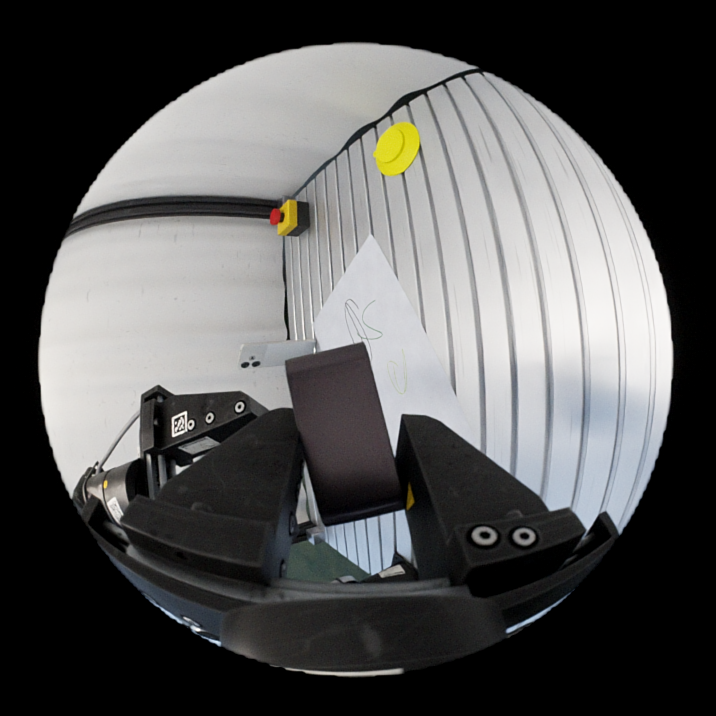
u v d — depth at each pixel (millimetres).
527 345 323
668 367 160
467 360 396
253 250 802
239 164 587
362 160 531
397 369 506
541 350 309
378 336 539
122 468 154
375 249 525
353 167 554
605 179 188
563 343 285
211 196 694
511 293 334
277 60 260
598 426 250
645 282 191
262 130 473
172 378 675
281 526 71
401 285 484
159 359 668
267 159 590
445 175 384
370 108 440
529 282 312
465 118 329
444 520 71
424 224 431
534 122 241
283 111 435
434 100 362
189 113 344
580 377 270
